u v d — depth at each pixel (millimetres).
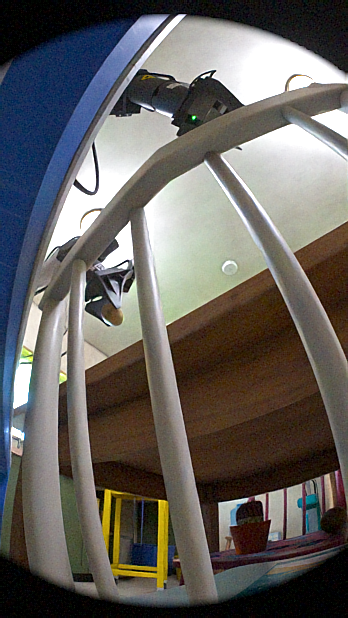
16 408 438
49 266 666
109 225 212
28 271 119
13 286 99
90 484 129
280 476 638
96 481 487
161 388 118
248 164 1720
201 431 239
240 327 244
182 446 103
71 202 1942
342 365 73
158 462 550
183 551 74
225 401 244
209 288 2527
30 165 65
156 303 147
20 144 60
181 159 174
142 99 295
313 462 598
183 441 105
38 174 68
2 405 181
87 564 1046
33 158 64
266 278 222
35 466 157
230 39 1001
